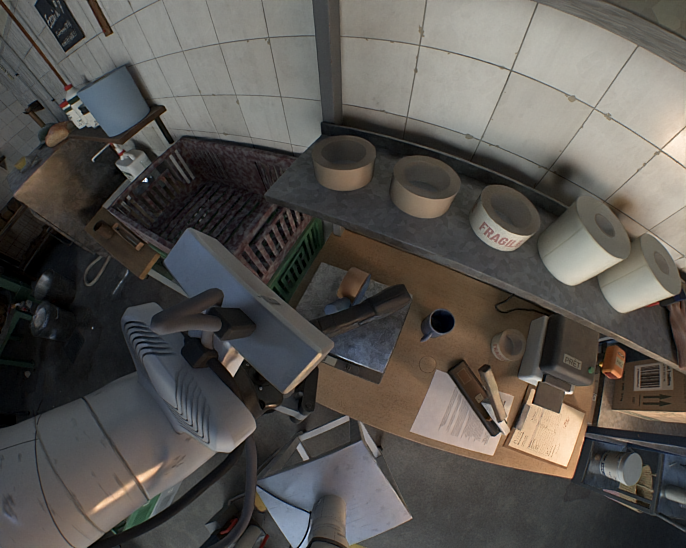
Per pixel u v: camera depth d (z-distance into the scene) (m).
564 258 0.278
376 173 0.412
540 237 0.334
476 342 0.681
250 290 0.091
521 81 0.249
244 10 0.288
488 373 0.493
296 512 0.504
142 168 0.927
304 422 1.309
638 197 0.260
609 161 0.256
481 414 0.567
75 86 0.636
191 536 0.862
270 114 0.540
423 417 0.588
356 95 0.413
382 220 0.363
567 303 0.287
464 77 0.292
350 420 0.969
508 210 0.355
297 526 0.479
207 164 0.820
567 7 0.090
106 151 1.032
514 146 0.353
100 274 1.818
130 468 0.062
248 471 0.085
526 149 0.344
